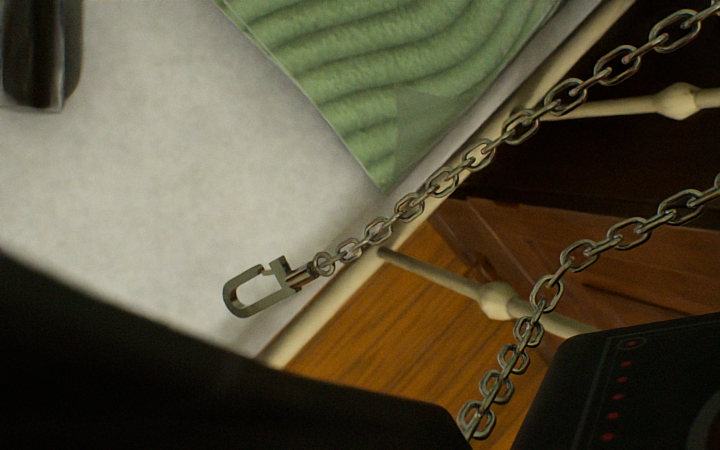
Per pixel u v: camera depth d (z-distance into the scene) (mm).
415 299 1163
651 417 94
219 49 390
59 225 367
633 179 558
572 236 629
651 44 110
